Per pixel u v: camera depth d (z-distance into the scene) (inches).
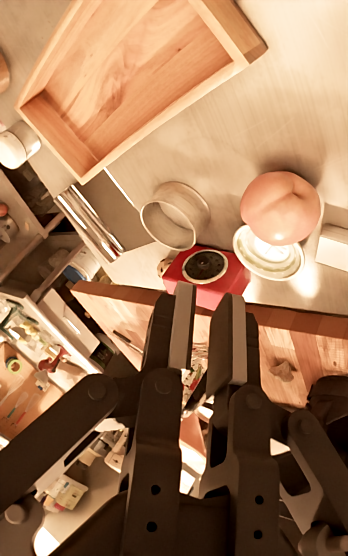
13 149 19.63
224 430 4.36
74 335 80.49
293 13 9.15
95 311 38.28
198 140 15.22
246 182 15.62
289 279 17.50
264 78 11.46
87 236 23.82
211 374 4.95
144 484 3.01
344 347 19.92
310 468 3.65
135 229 22.75
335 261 15.01
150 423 3.60
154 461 3.17
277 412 4.25
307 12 8.90
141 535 2.70
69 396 3.56
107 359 107.27
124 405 3.86
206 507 3.20
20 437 3.15
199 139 15.15
